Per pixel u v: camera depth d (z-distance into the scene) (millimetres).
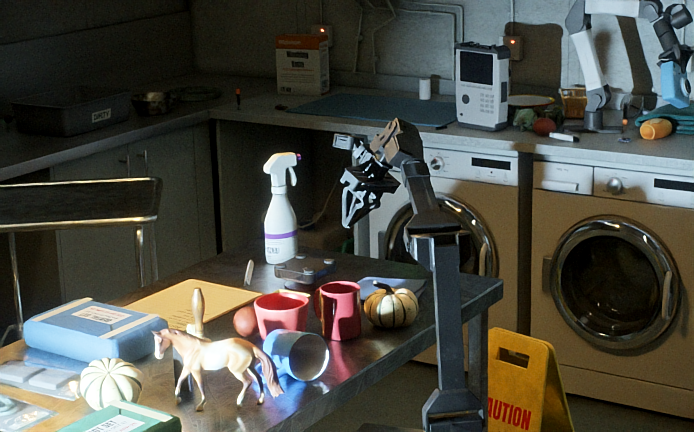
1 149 4404
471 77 4476
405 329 2669
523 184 4469
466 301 2822
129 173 4653
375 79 5300
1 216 3592
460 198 4567
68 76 5177
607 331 4349
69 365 2530
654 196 4168
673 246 4180
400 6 5173
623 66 4734
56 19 5102
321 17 5366
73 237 4516
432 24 5116
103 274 4670
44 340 2582
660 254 4168
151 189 3834
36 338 2594
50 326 2576
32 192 3838
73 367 2520
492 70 4401
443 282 2148
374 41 5279
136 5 5478
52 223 3497
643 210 4205
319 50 5137
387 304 2648
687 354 4246
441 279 2147
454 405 2163
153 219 3539
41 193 3824
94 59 5289
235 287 2944
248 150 5201
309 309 2800
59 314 2632
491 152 4452
